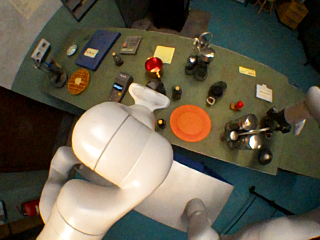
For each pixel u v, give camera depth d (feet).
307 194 3.453
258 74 2.090
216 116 2.056
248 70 2.128
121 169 0.342
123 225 4.611
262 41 5.478
